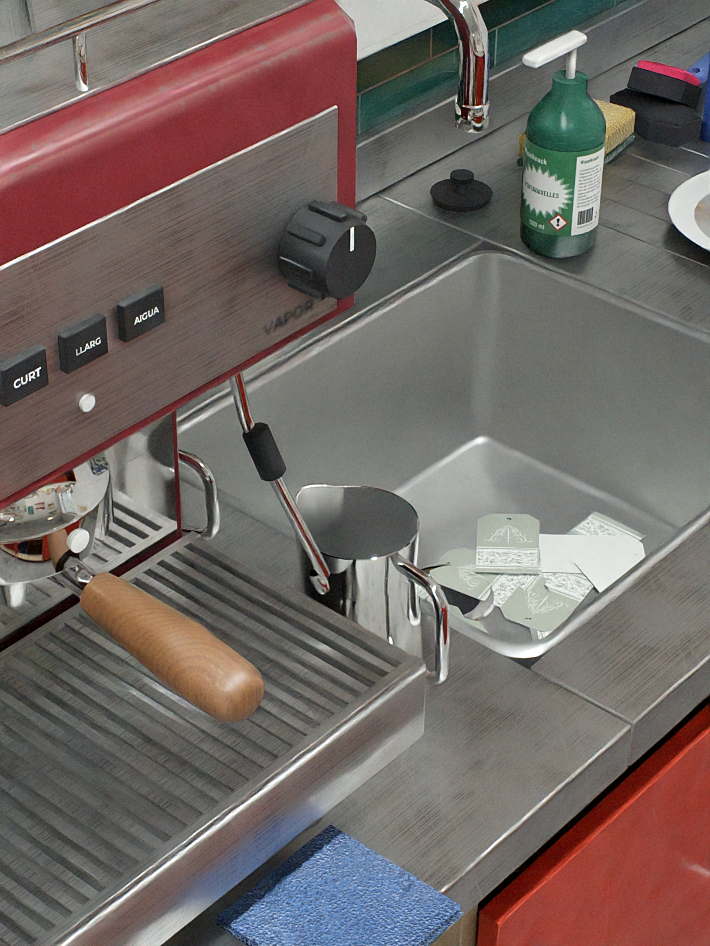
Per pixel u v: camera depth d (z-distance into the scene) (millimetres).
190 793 1084
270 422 1665
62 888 1098
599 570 1757
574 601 1726
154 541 1255
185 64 927
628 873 1459
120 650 1178
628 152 1971
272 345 1034
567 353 1807
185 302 966
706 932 1641
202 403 1610
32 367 896
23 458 921
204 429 1601
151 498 1236
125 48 932
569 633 1387
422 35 1880
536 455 1890
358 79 1832
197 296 971
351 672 1223
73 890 1097
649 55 2160
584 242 1797
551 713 1316
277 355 1667
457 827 1232
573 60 1724
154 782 1092
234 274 986
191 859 1060
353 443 1771
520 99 2020
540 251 1801
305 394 1687
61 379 920
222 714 952
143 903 1042
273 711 1137
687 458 1766
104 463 1022
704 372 1711
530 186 1775
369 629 1294
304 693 1149
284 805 1112
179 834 1059
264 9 970
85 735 1121
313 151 996
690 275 1780
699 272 1784
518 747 1290
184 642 962
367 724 1147
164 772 1171
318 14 981
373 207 1877
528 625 1699
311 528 1330
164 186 925
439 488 1861
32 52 862
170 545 1260
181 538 1266
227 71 939
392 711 1163
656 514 1820
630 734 1311
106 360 939
